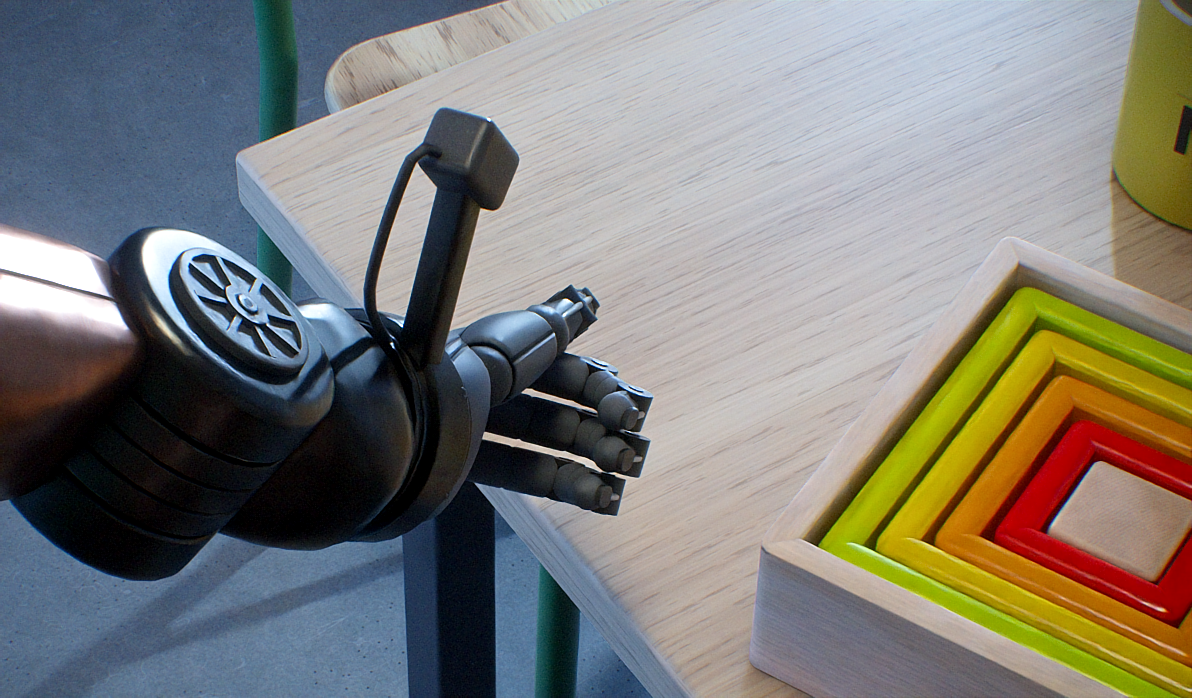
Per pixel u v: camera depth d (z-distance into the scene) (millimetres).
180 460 702
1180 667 878
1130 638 890
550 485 898
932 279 1073
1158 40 1045
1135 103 1075
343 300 1081
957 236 1089
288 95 1614
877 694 918
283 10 1573
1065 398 958
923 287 1070
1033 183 1109
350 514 764
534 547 1011
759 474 1006
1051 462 941
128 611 1922
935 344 965
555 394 897
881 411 944
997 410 952
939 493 927
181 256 713
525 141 1127
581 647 1899
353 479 755
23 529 1972
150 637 1906
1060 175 1112
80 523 711
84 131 2255
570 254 1083
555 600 1422
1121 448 945
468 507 1233
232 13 2354
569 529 990
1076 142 1125
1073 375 970
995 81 1151
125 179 2216
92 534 713
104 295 690
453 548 1247
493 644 1314
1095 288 983
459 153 740
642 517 993
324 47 2323
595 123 1134
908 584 899
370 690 1875
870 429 939
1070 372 970
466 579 1268
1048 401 957
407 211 1100
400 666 1889
